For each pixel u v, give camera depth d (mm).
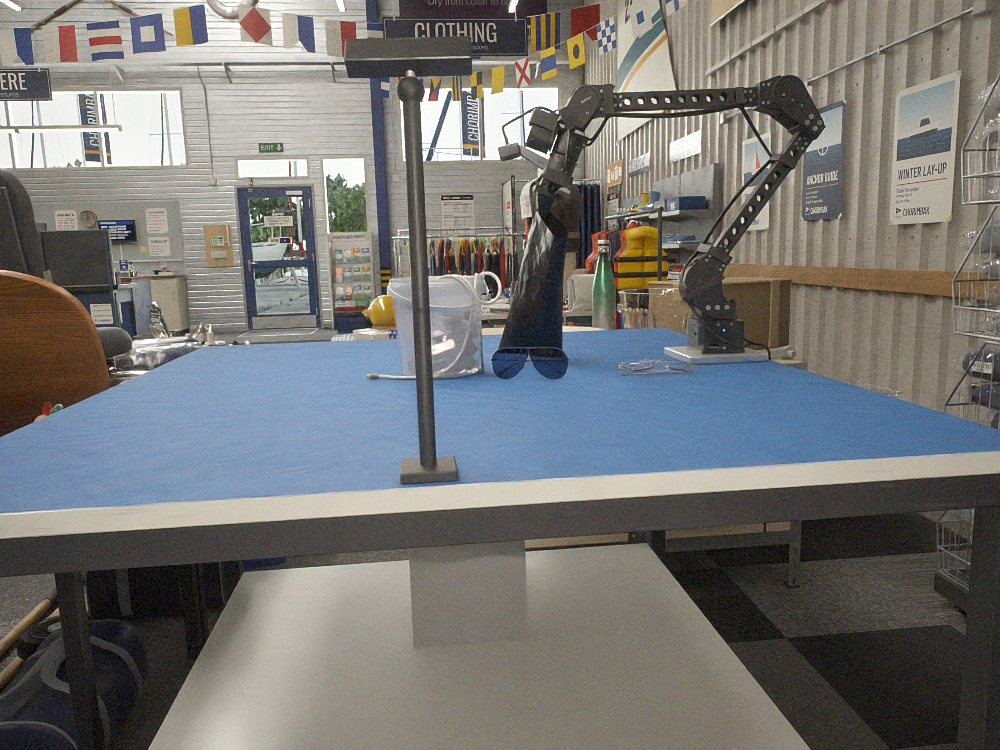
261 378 1517
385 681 1614
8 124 10998
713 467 825
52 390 1647
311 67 11286
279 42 11186
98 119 11113
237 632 1843
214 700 1563
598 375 1436
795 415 1059
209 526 779
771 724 1432
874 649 2124
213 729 1467
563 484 804
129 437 1044
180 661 2167
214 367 1688
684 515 837
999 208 3448
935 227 3883
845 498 856
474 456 897
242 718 1499
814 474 836
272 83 11269
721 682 1574
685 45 7336
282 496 773
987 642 913
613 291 2860
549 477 806
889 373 4272
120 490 804
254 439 1012
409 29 7358
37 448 997
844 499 856
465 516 808
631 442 940
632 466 837
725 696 1525
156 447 984
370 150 11562
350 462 886
